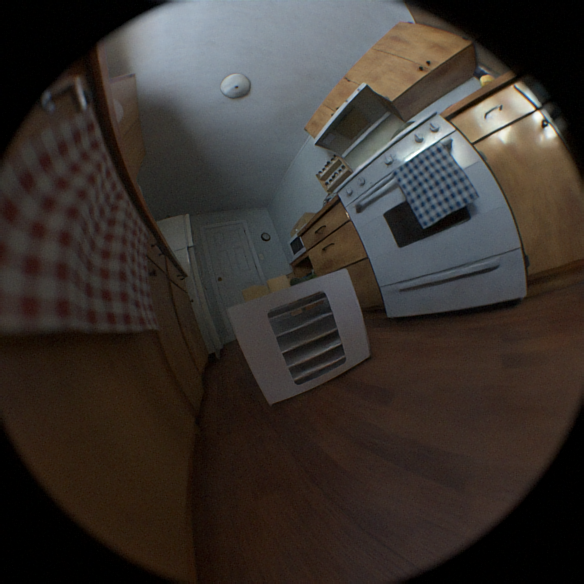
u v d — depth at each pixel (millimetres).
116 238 122
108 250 109
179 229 1180
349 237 826
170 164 910
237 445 248
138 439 64
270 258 2576
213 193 1776
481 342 172
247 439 273
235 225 2385
